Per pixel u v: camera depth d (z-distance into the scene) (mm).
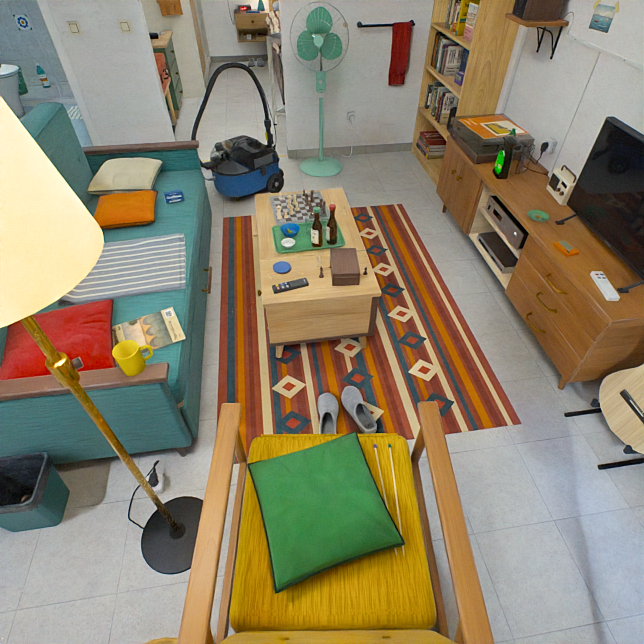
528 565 1538
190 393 1761
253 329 2363
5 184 543
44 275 601
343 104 3641
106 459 1822
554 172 2290
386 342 2297
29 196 573
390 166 3794
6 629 1400
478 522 1643
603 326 1682
